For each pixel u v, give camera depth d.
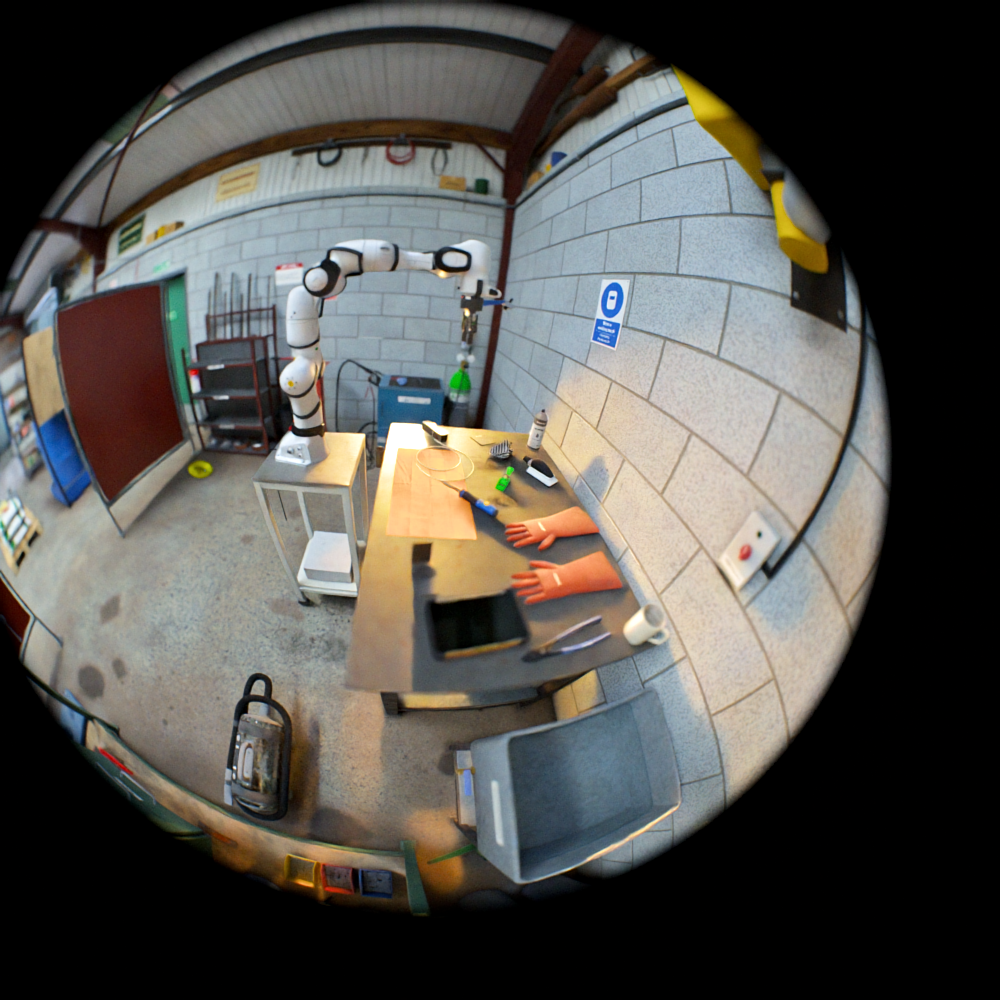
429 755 0.753
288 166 1.591
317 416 0.962
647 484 0.742
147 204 1.208
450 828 0.399
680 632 0.469
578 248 1.056
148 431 1.625
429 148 1.638
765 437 0.313
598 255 0.910
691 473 0.558
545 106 0.784
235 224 1.747
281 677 0.975
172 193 1.318
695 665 0.365
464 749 0.595
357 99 1.001
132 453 1.458
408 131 1.466
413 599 0.615
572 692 0.858
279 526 1.861
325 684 1.003
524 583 0.658
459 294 2.371
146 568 1.205
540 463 1.096
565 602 0.618
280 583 1.463
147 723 0.386
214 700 0.730
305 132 1.320
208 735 0.546
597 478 1.033
